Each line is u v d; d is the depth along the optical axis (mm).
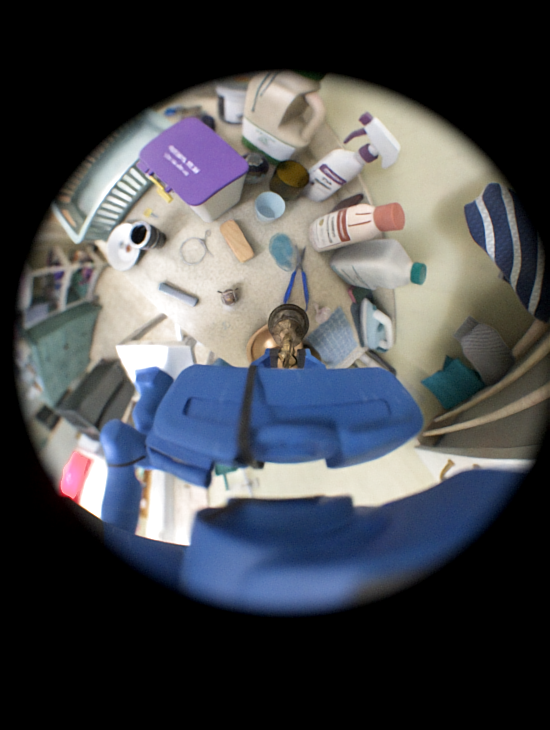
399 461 310
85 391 345
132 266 170
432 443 223
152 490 821
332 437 52
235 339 384
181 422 56
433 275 205
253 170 132
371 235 163
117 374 744
